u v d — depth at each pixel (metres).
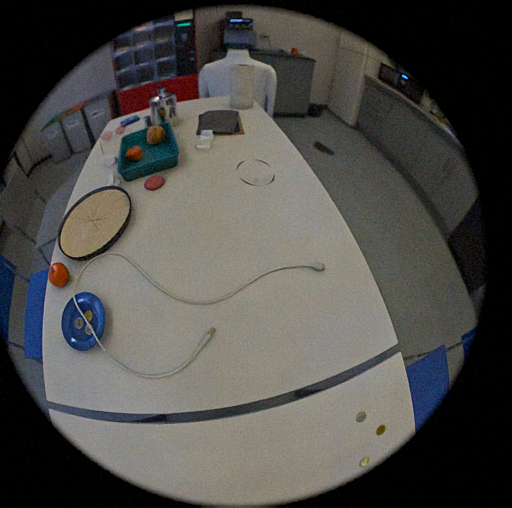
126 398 0.320
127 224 0.529
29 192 0.841
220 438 0.293
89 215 0.536
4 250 1.367
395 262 1.348
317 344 0.386
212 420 0.312
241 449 0.281
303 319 0.413
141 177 0.631
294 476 0.240
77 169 1.950
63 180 1.867
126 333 0.389
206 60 1.957
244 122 0.825
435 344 0.997
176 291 0.441
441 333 1.031
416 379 0.538
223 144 0.721
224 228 0.524
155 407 0.317
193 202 0.568
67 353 0.349
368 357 0.364
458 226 1.228
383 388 0.324
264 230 0.522
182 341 0.389
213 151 0.696
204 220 0.536
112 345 0.373
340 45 1.706
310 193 0.594
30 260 1.314
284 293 0.442
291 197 0.582
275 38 1.762
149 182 0.607
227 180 0.614
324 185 1.728
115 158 0.676
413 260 1.358
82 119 1.795
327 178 1.782
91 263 0.470
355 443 0.266
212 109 0.912
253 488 0.228
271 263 0.477
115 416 0.827
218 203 0.566
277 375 0.358
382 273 1.302
